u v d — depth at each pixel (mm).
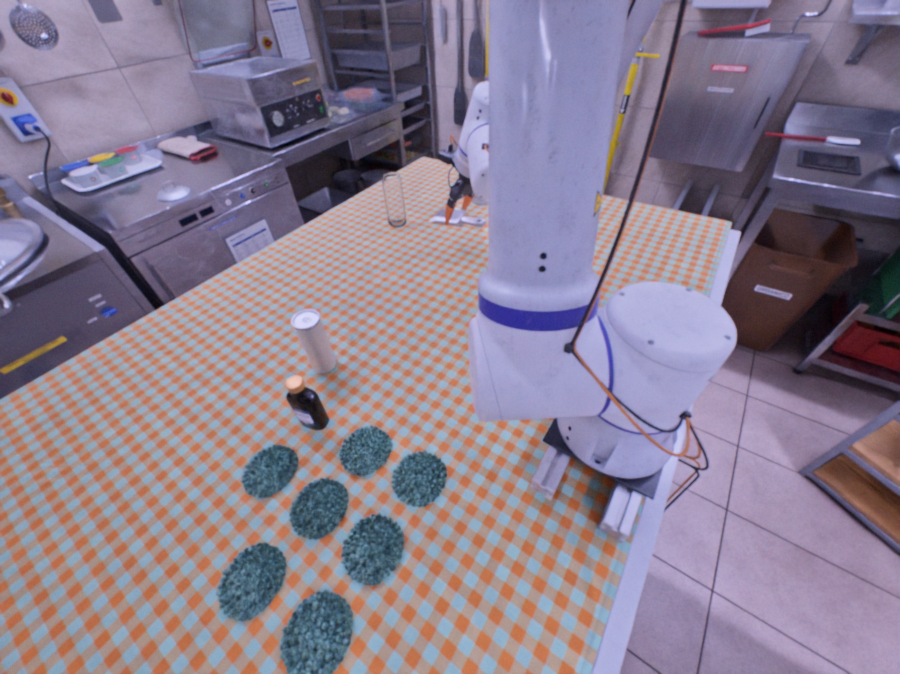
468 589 568
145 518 672
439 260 1191
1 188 1483
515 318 448
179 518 668
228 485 706
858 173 1349
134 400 863
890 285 1565
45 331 1211
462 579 578
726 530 1349
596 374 481
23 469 755
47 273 1162
